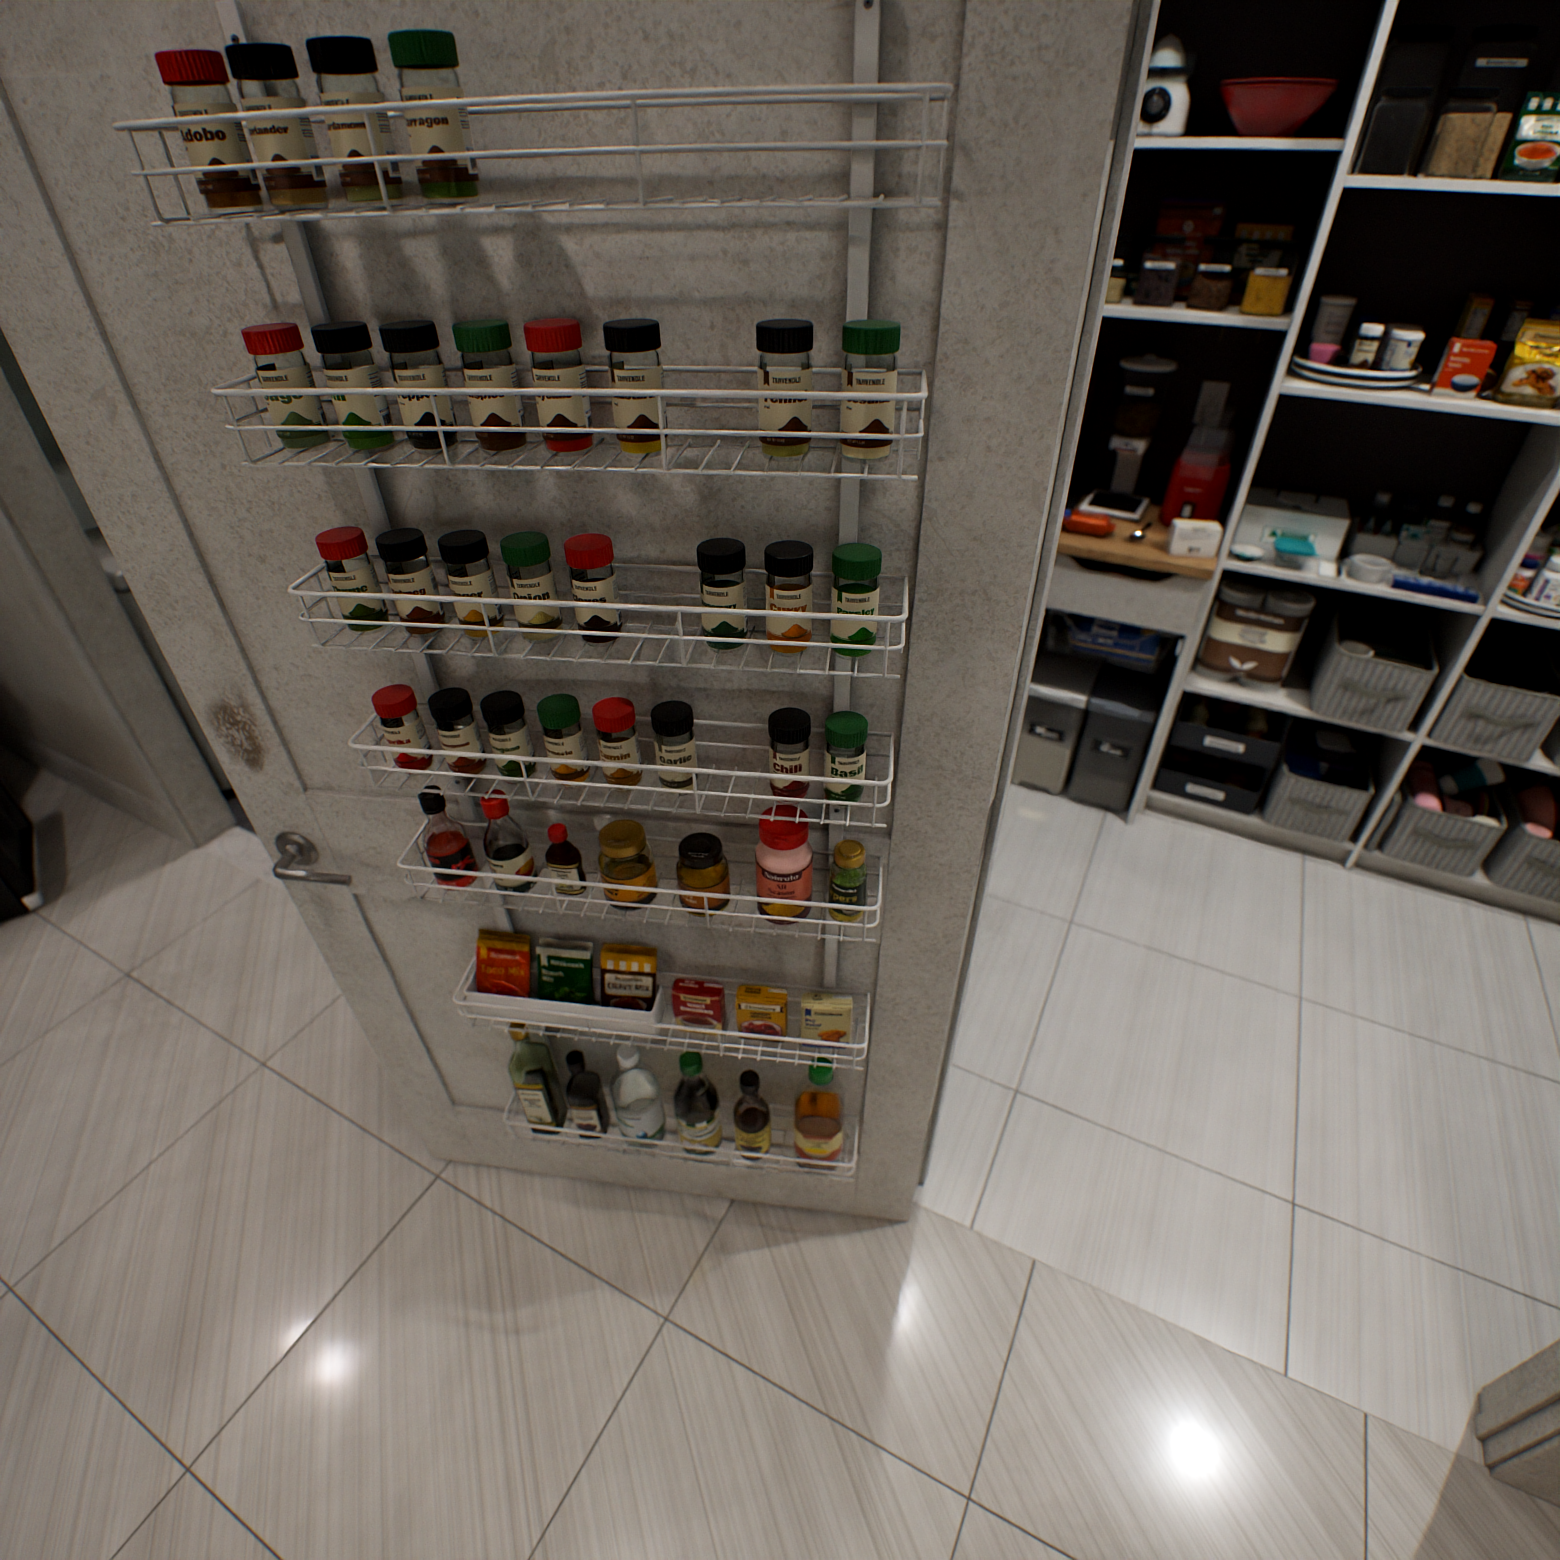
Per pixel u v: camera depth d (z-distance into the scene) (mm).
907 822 1025
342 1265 1624
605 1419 1419
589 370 734
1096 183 613
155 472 866
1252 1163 1768
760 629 898
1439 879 2404
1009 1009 2106
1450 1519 1273
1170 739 2546
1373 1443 1361
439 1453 1378
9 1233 1665
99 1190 1742
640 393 651
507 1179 1767
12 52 651
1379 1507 1291
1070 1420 1406
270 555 921
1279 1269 1594
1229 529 2132
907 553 823
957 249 652
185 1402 1432
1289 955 2229
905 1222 1686
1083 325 747
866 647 765
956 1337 1515
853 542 805
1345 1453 1352
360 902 1286
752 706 961
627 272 702
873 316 698
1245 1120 1849
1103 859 2545
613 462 806
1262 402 2224
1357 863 2499
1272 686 2364
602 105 612
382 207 631
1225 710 2634
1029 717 2774
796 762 893
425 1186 1755
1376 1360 1461
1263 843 2593
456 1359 1493
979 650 868
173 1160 1798
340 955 1367
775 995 1180
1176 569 2141
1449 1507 1286
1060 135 598
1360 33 1751
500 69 624
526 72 623
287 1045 2040
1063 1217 1687
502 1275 1611
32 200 713
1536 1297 1532
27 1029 2077
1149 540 2258
